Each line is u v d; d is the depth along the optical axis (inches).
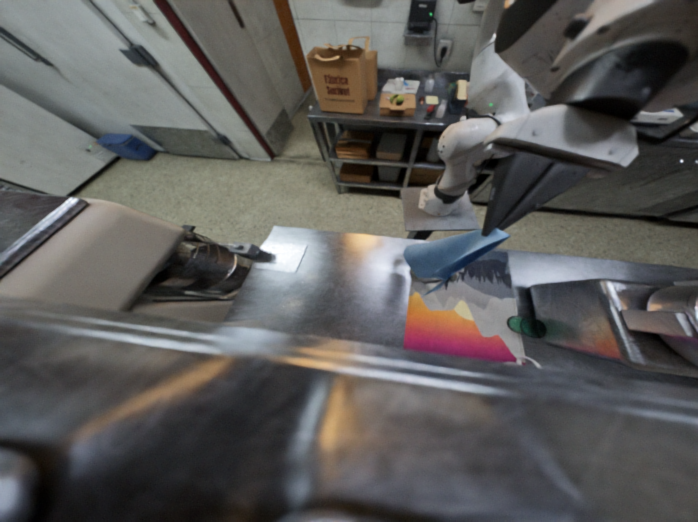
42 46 49.80
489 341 21.67
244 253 23.23
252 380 2.28
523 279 25.26
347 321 22.75
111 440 2.03
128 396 2.21
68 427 2.08
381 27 40.27
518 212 6.47
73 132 73.20
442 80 47.92
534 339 21.81
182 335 2.81
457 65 45.06
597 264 26.30
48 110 73.85
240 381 2.28
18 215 13.49
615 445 2.01
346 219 71.02
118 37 46.11
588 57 4.24
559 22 5.22
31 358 2.39
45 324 2.61
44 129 67.22
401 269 25.94
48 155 68.94
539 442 2.02
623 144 4.92
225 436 2.04
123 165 85.47
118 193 77.33
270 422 2.10
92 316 3.24
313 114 43.28
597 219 71.00
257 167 84.82
